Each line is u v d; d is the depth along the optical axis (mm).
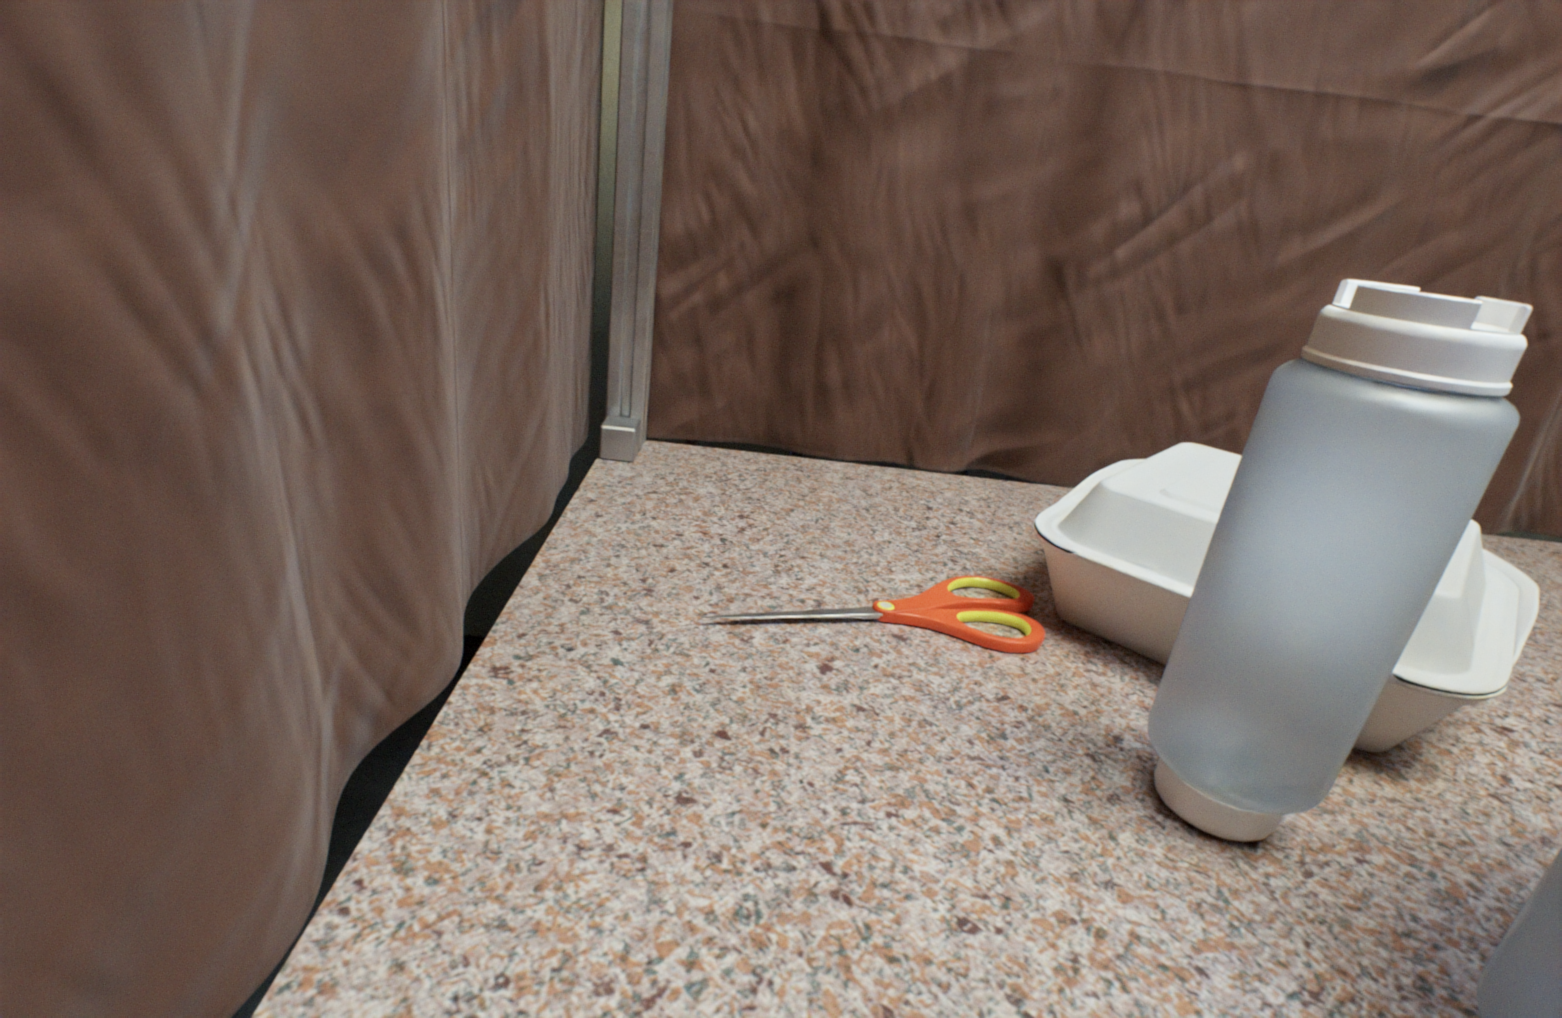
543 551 467
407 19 244
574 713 335
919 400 671
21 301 129
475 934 237
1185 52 564
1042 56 571
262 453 194
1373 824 328
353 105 231
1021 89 576
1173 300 639
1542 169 595
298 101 212
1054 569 446
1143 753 355
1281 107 583
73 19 128
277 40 201
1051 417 670
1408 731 359
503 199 383
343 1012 211
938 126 591
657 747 322
